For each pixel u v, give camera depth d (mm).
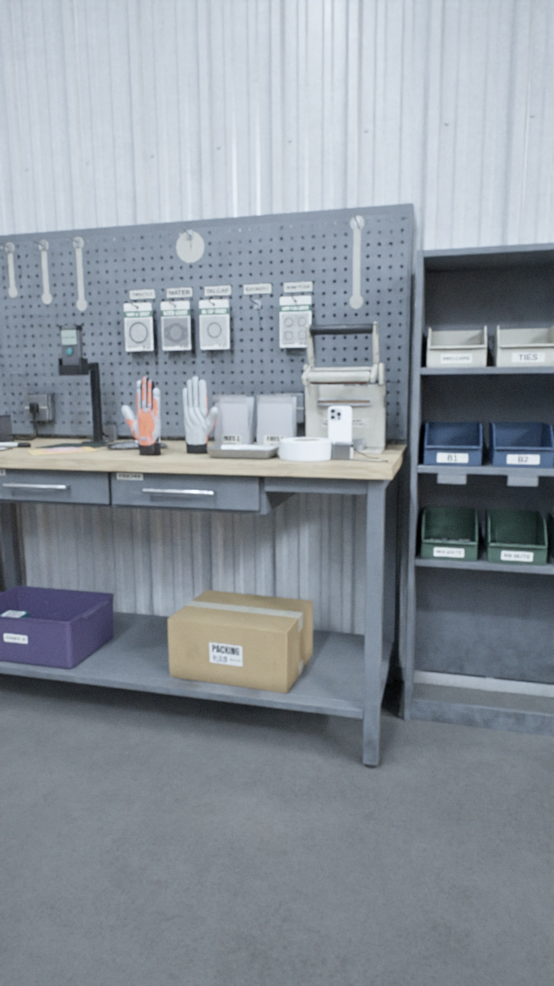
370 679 1813
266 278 2253
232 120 2240
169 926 1323
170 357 2395
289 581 2480
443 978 1203
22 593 2461
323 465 1709
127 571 2659
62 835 1594
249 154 2246
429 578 2304
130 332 2367
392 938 1291
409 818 1647
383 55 2082
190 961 1242
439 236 2135
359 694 1933
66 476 1958
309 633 2164
